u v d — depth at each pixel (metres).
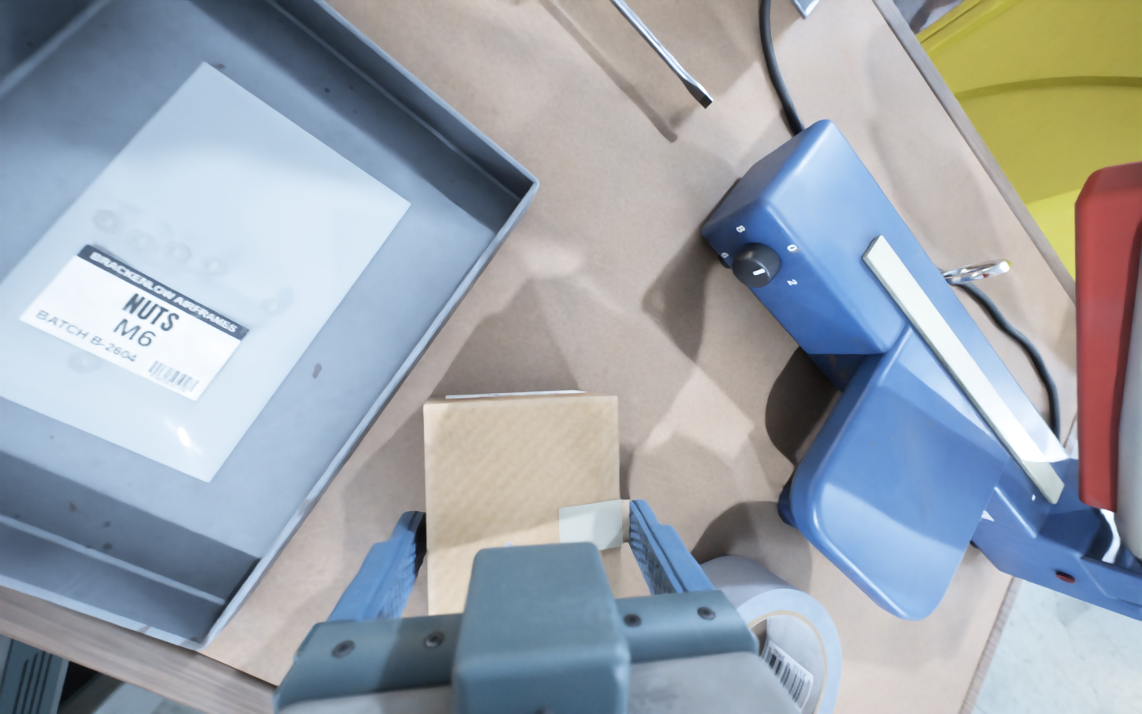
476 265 0.190
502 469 0.168
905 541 0.232
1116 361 0.183
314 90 0.191
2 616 0.158
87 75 0.164
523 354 0.227
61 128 0.162
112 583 0.158
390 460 0.204
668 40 0.260
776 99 0.289
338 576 0.196
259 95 0.184
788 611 0.232
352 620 0.114
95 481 0.164
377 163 0.200
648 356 0.254
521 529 0.170
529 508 0.171
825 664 0.241
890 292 0.232
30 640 0.161
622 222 0.248
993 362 0.267
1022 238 0.389
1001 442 0.270
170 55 0.173
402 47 0.207
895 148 0.330
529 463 0.172
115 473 0.167
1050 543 0.280
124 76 0.168
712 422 0.269
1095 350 0.185
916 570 0.235
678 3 0.262
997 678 1.936
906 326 0.238
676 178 0.261
